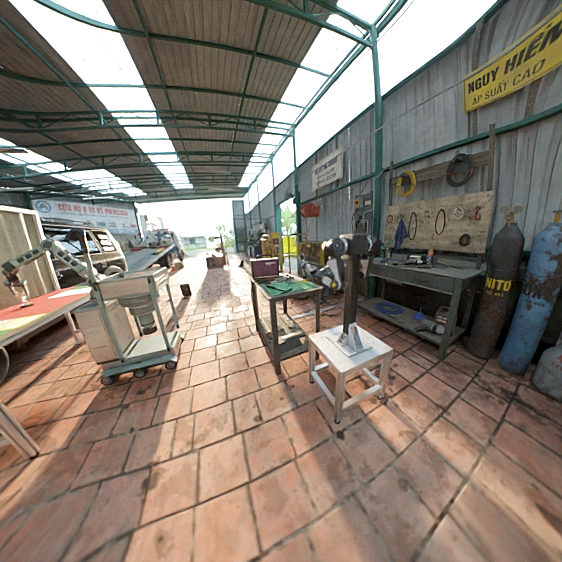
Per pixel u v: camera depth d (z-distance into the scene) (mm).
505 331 1384
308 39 2179
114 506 609
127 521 568
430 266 1616
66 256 1215
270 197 7618
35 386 1243
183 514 611
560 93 897
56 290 1716
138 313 1433
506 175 1251
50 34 1627
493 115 1209
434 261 1971
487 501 546
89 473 718
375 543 500
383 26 1779
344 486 703
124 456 824
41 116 2633
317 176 3959
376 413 1053
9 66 1865
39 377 1352
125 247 10308
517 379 1078
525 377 1075
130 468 770
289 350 1548
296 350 1544
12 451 780
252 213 11619
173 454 862
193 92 3093
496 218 1397
